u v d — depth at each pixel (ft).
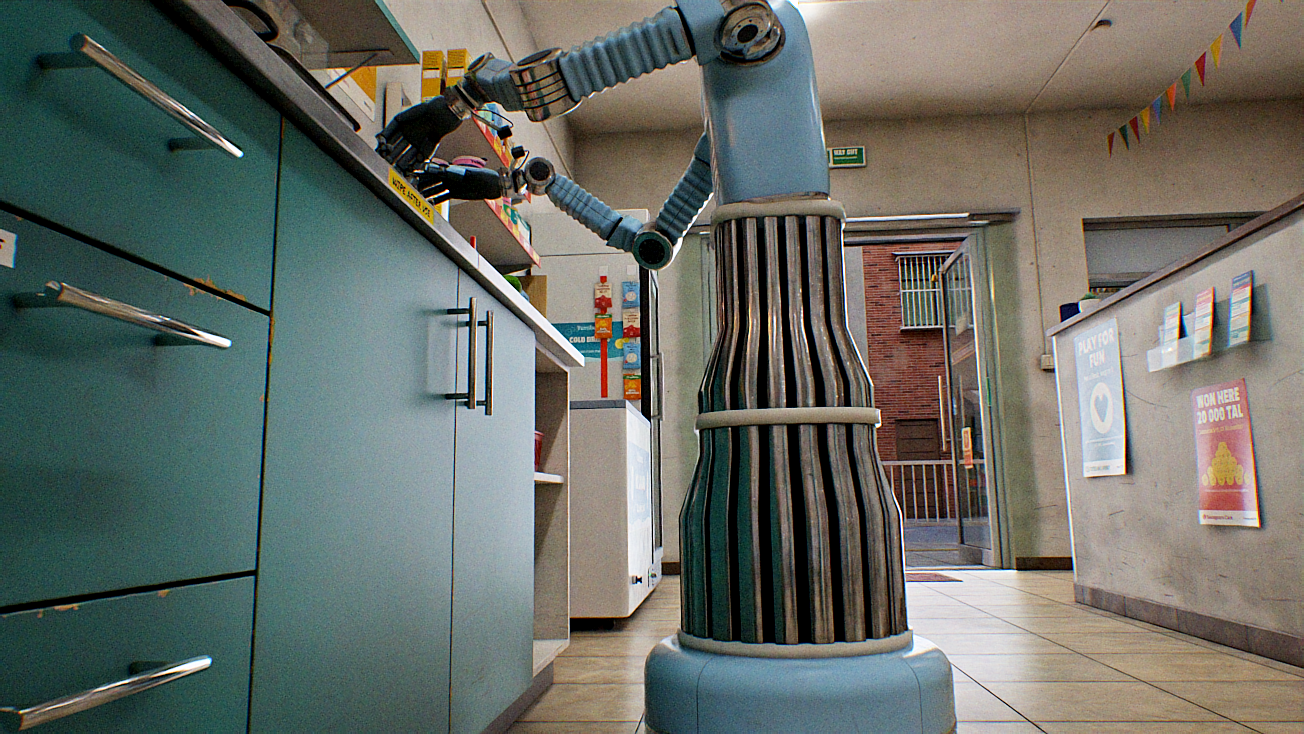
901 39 16.235
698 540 4.314
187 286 2.230
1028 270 18.879
